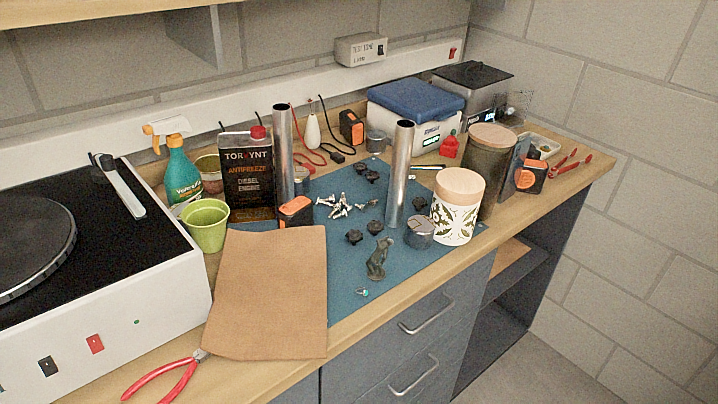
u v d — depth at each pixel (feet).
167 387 2.278
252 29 3.629
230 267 2.903
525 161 3.787
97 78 3.069
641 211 4.621
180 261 2.272
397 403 3.843
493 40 5.214
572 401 5.561
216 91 3.626
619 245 4.928
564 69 4.709
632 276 4.940
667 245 4.548
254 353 2.445
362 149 4.326
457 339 4.066
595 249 5.162
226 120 3.676
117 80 3.158
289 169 3.285
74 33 2.861
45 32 2.761
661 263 4.654
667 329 4.851
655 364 5.099
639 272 4.865
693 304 4.552
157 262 2.231
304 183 3.599
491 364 5.925
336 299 2.790
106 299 2.095
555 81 4.827
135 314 2.245
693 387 4.852
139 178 2.821
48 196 2.610
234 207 3.238
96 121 3.114
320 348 2.478
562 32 4.591
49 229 2.276
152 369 2.353
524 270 5.071
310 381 2.652
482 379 5.741
